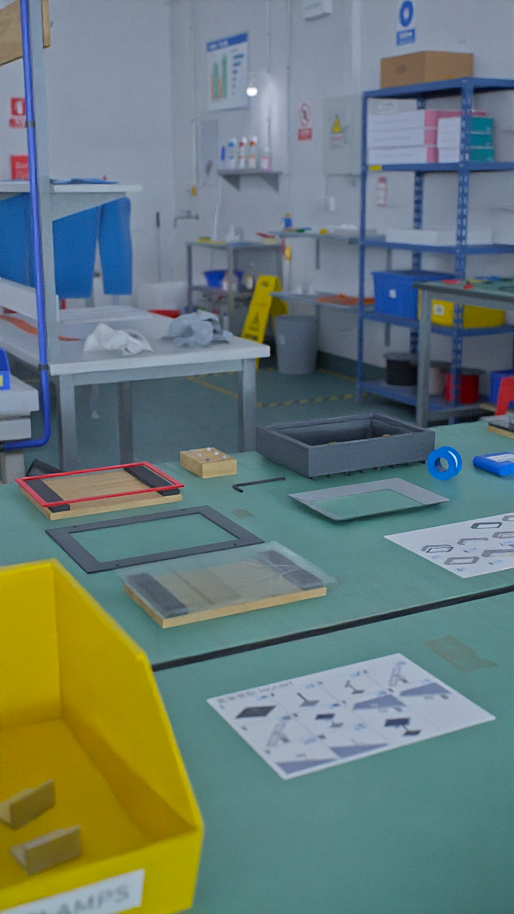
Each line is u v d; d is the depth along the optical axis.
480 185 5.491
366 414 1.873
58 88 8.442
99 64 8.548
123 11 8.542
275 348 7.743
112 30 8.535
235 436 5.283
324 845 0.748
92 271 4.128
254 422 3.074
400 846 0.746
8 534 1.415
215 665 1.028
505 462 1.688
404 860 0.731
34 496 1.512
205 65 8.227
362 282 5.872
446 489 1.608
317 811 0.789
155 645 1.074
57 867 0.719
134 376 2.878
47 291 2.717
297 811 0.789
